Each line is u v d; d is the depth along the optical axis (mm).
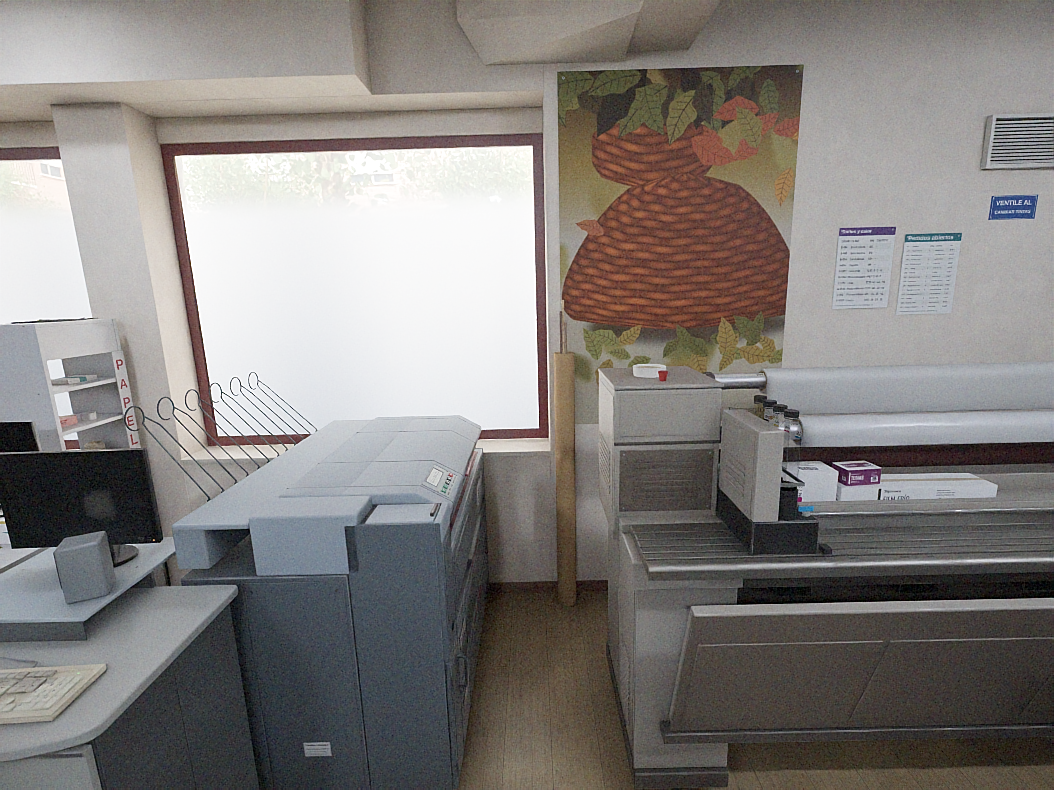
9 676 1184
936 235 2701
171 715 1317
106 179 2657
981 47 2527
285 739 1722
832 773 1917
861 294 2763
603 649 2611
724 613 1418
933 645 1483
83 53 2314
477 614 2436
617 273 2740
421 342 3090
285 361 3114
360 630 1642
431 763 1744
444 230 2959
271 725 1711
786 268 2733
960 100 2575
